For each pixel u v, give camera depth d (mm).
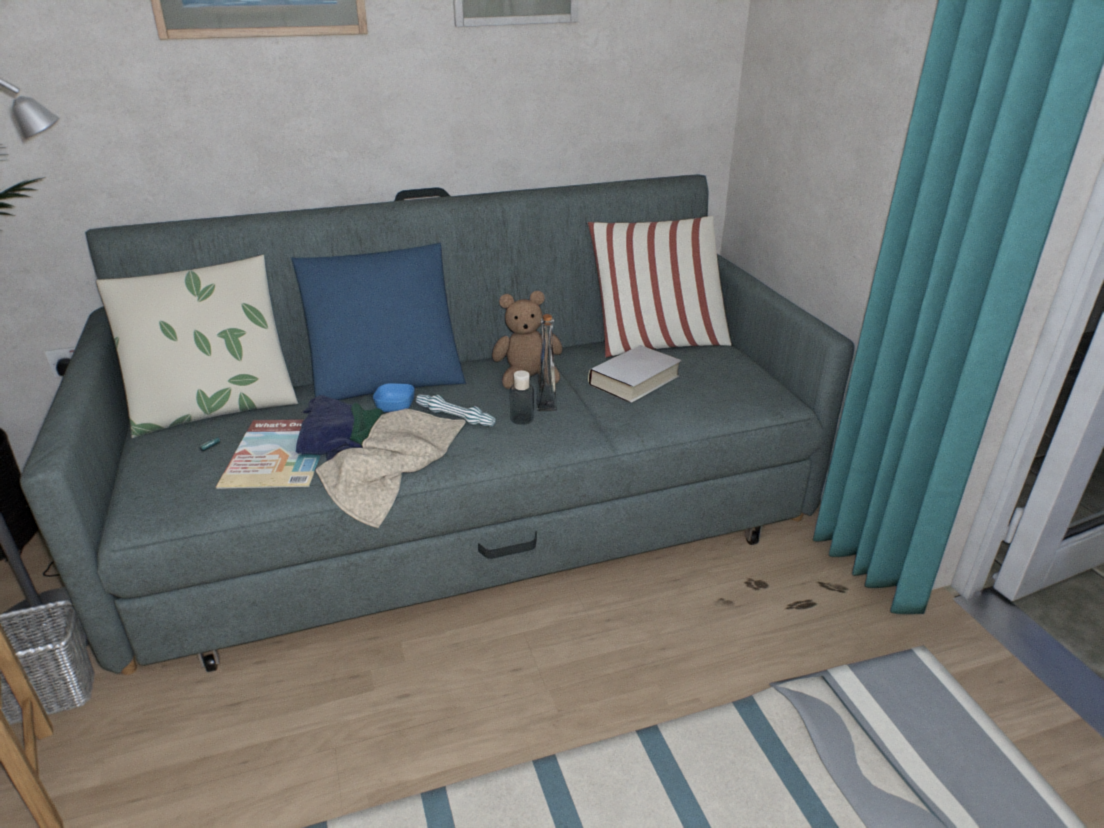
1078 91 1354
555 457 1894
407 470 1797
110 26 1939
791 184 2356
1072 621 2016
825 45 2113
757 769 1651
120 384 2109
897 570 2048
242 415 2045
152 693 1831
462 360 2384
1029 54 1393
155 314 1953
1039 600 2081
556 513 1970
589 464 1910
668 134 2535
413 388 2064
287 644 1958
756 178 2526
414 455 1816
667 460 1977
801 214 2334
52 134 2013
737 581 2147
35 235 2114
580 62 2335
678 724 1746
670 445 1967
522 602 2081
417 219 2188
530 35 2254
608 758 1674
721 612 2047
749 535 2245
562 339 2461
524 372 1947
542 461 1883
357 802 1596
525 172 2450
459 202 2228
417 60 2194
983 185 1516
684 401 2099
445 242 2234
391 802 1590
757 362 2368
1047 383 1741
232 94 2094
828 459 2211
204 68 2045
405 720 1765
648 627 2003
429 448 1849
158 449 1916
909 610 1984
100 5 1912
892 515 1945
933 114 1637
